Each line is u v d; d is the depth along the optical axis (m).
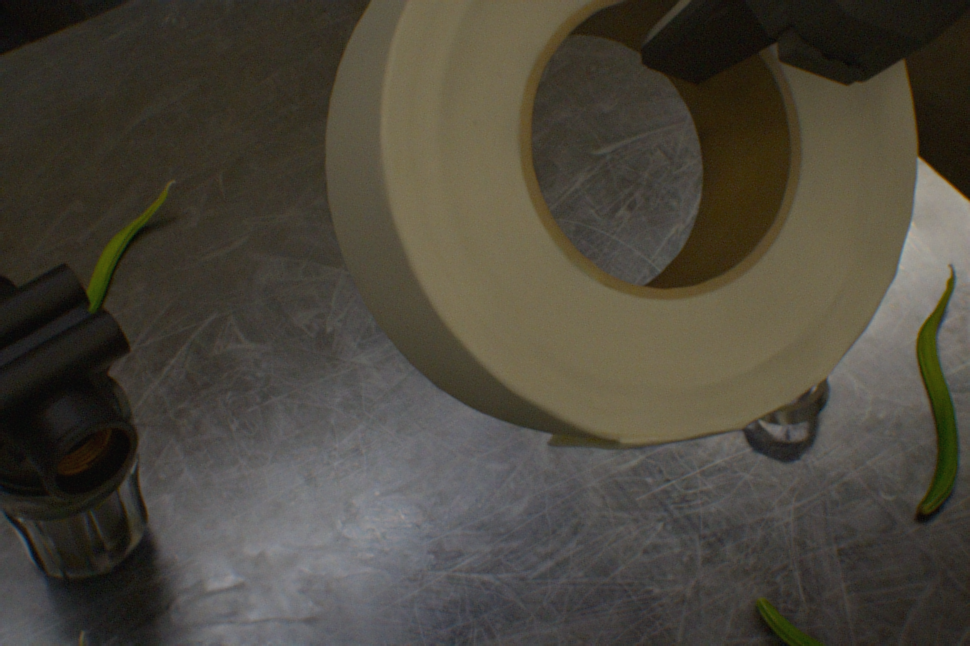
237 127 0.914
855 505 0.760
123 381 0.816
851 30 0.424
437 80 0.459
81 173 0.898
